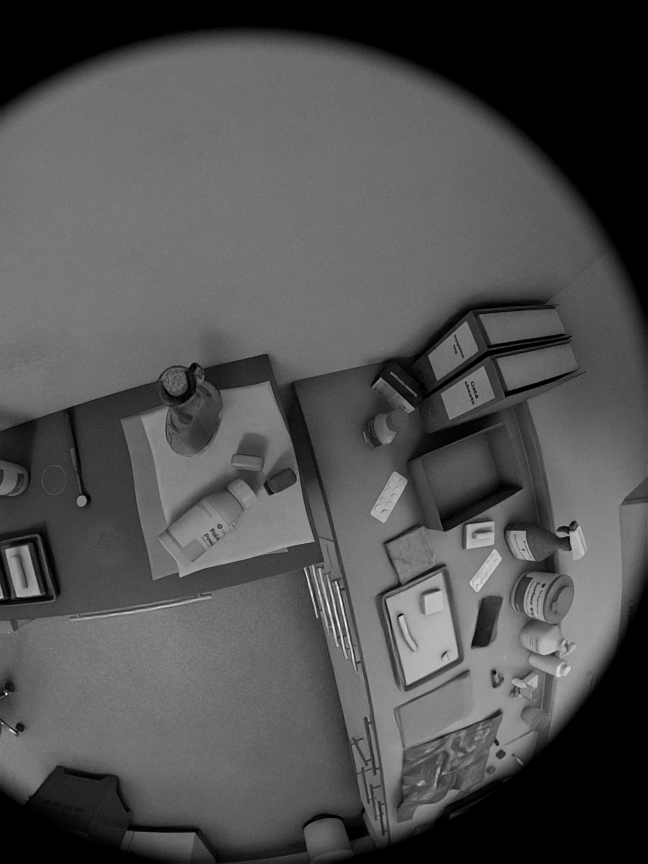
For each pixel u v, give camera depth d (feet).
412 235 1.201
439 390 2.374
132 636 5.239
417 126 0.642
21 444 2.039
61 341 1.376
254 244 1.137
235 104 0.561
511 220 1.074
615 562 1.660
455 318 2.161
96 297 1.181
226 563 1.950
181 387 1.329
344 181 0.883
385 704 2.399
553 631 2.098
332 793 4.704
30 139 0.478
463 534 2.600
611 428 1.666
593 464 1.913
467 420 2.541
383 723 2.368
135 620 5.282
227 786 4.756
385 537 2.616
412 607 2.520
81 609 1.897
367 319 1.956
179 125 0.594
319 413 2.751
